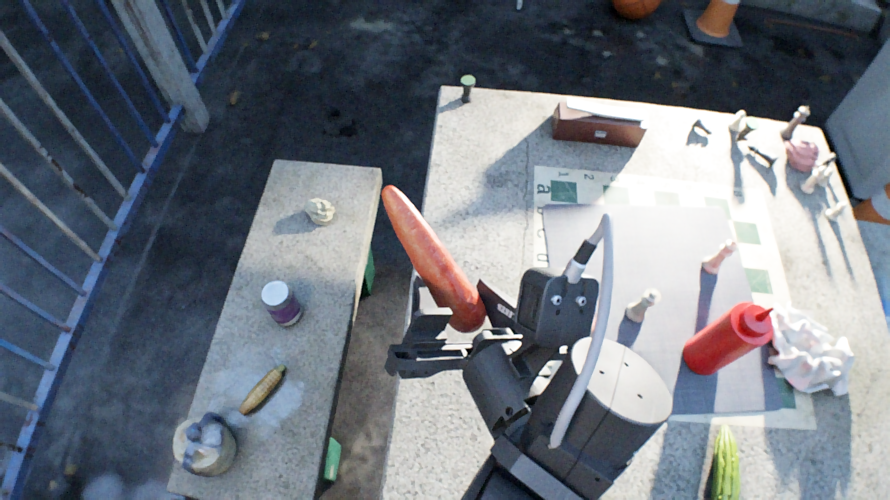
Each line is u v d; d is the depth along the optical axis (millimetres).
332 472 1225
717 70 2061
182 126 1912
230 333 1045
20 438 1186
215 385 988
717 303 736
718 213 821
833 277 753
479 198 852
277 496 879
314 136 1907
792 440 628
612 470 242
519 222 824
